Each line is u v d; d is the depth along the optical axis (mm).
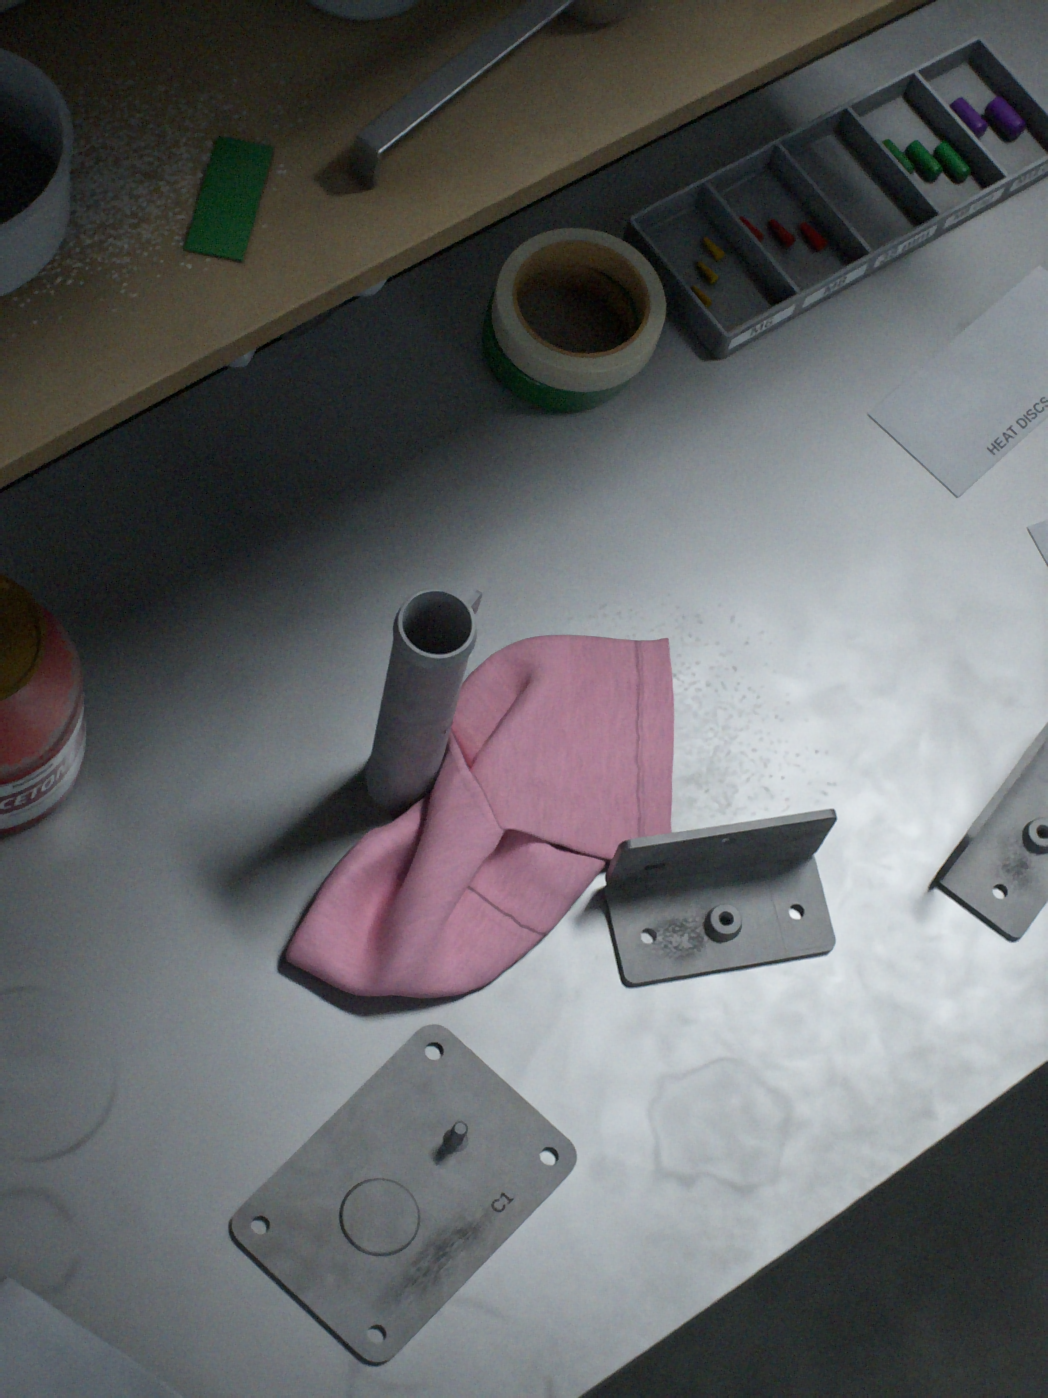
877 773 1533
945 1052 1469
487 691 1514
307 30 1179
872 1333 2311
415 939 1410
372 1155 1400
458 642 1353
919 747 1543
